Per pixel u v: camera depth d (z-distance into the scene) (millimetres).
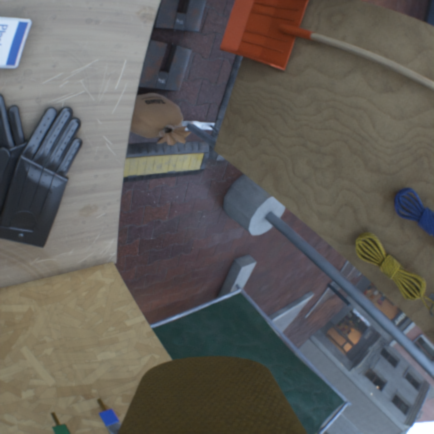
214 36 1316
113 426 329
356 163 872
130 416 122
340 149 910
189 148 1697
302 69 950
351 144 873
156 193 1789
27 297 467
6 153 321
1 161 322
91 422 322
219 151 1401
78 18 285
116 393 384
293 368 2319
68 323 462
